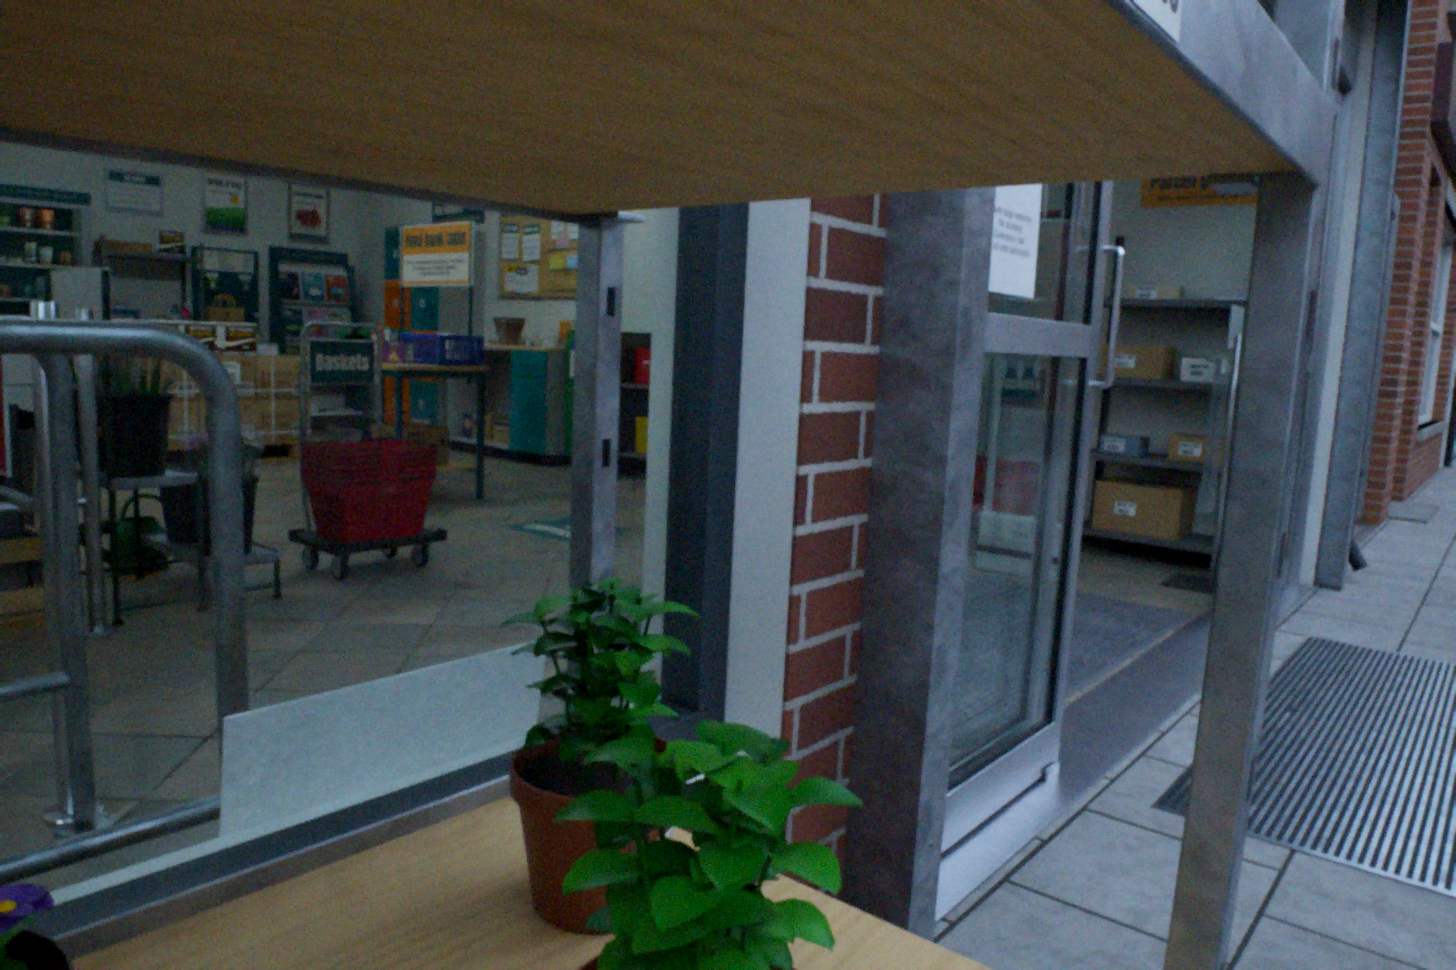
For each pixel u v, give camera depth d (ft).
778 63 1.055
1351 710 9.333
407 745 3.832
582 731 1.990
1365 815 7.091
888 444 4.338
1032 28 0.894
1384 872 6.276
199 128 1.517
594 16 0.923
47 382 5.714
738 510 4.207
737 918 1.130
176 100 1.325
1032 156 1.477
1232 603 1.576
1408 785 7.638
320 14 0.940
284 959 1.813
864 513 4.411
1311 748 8.354
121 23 0.978
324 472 12.387
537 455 24.728
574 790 1.953
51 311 5.821
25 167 24.533
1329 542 14.788
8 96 1.313
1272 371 1.512
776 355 4.016
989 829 6.771
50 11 0.939
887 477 4.354
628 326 24.460
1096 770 7.816
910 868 4.433
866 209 4.124
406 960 1.835
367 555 14.099
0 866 3.823
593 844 1.886
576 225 25.269
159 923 1.879
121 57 1.108
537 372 24.157
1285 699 9.594
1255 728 1.586
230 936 1.870
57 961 1.317
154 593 11.585
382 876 2.119
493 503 18.891
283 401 23.144
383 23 0.964
